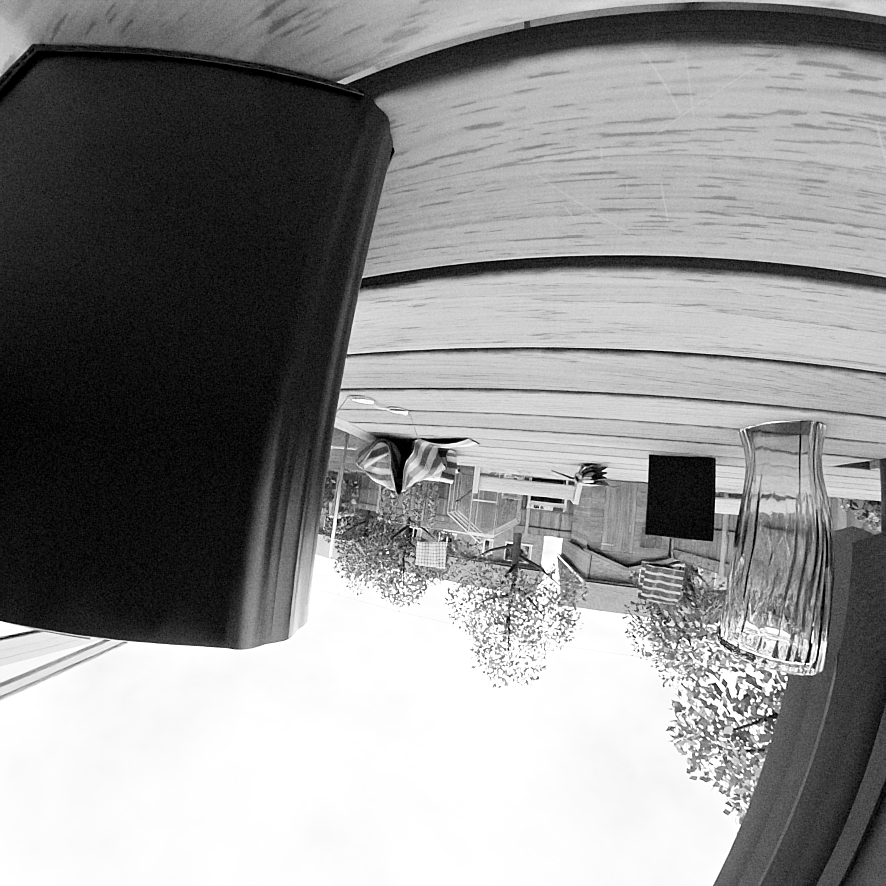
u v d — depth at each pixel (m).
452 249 0.095
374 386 0.257
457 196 0.074
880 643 0.150
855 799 0.116
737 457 0.297
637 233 0.072
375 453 0.545
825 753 0.151
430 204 0.078
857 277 0.057
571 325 0.127
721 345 0.111
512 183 0.067
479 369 0.194
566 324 0.127
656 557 5.874
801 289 0.067
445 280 0.113
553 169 0.061
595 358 0.153
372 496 10.696
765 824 0.186
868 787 0.113
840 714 0.154
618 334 0.125
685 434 0.253
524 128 0.052
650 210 0.064
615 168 0.056
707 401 0.175
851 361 0.087
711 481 0.316
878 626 0.155
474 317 0.135
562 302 0.112
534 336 0.142
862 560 0.175
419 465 0.509
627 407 0.214
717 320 0.097
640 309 0.105
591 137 0.050
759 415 0.171
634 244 0.077
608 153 0.053
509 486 1.149
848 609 0.174
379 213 0.083
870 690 0.145
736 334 0.101
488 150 0.059
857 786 0.124
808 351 0.094
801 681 0.219
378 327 0.156
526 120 0.050
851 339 0.076
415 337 0.162
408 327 0.152
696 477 0.327
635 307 0.104
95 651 1.437
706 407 0.181
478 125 0.053
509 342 0.153
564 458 0.492
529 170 0.062
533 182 0.065
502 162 0.062
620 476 0.629
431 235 0.090
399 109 0.052
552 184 0.065
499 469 1.143
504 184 0.068
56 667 1.213
